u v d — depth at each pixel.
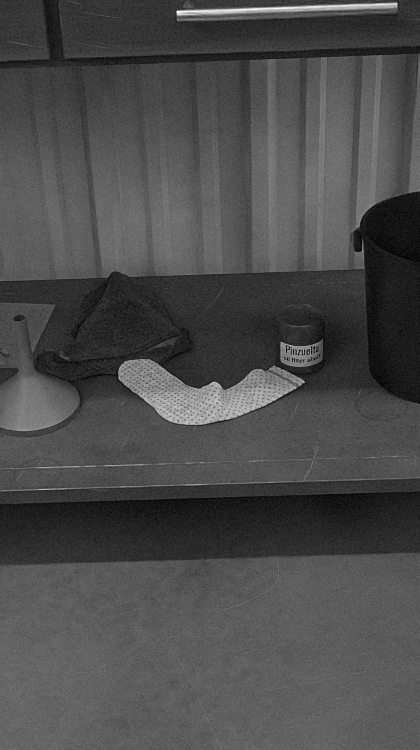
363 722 1.427
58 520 1.758
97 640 1.553
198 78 1.837
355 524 1.727
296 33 1.195
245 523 1.737
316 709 1.446
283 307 1.906
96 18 1.185
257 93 1.838
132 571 1.661
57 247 2.007
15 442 1.627
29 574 1.663
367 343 1.807
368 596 1.604
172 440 1.618
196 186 1.949
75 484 1.546
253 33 1.195
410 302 1.567
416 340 1.600
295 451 1.588
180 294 1.953
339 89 1.856
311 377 1.735
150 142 1.898
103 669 1.511
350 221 1.989
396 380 1.665
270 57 1.230
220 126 1.890
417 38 1.199
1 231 1.989
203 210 1.969
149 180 1.937
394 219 1.705
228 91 1.857
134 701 1.466
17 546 1.713
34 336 1.849
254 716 1.440
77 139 1.902
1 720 1.449
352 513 1.748
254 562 1.667
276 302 1.920
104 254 2.000
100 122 1.864
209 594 1.617
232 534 1.718
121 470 1.567
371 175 1.935
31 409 1.636
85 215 1.980
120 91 1.856
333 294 1.935
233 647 1.535
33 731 1.433
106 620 1.583
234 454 1.587
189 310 1.909
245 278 1.991
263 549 1.689
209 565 1.665
